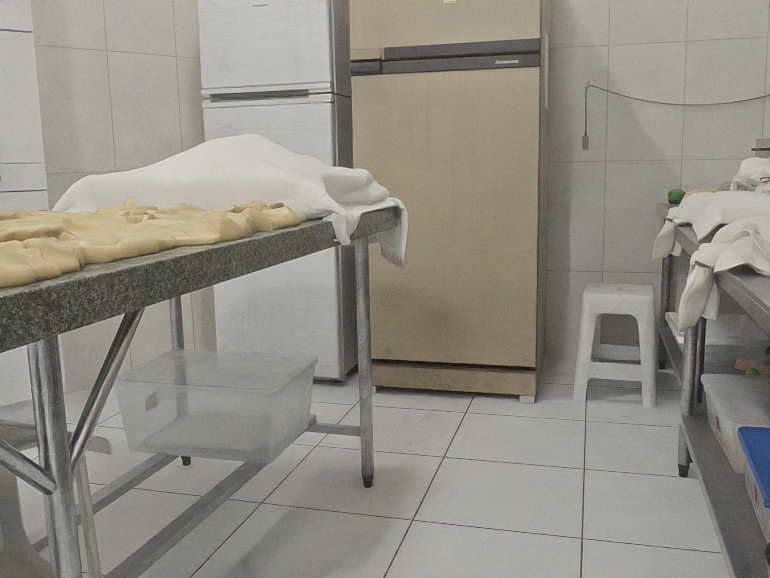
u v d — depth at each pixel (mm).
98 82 3166
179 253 1118
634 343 3509
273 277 3194
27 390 2806
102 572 1794
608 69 3334
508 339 2925
